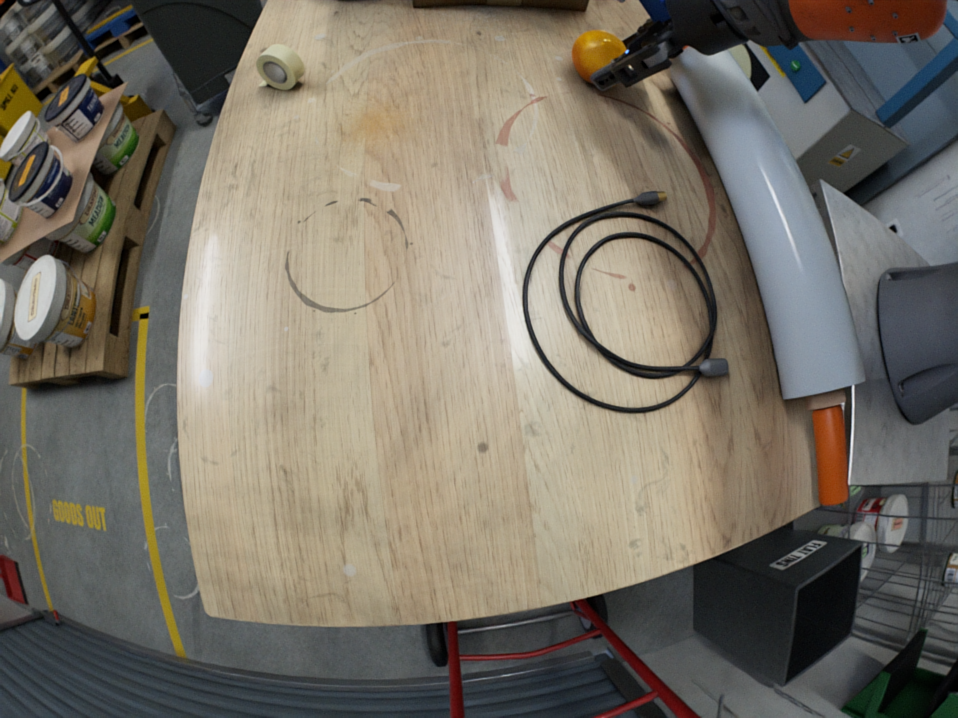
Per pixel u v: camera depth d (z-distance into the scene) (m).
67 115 0.693
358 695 0.882
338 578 0.257
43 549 0.852
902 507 0.841
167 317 1.138
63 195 0.764
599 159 0.352
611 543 0.279
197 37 0.914
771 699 0.568
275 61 0.301
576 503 0.284
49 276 0.739
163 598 0.925
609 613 1.061
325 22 0.377
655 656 1.002
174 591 0.940
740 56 1.056
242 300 0.295
